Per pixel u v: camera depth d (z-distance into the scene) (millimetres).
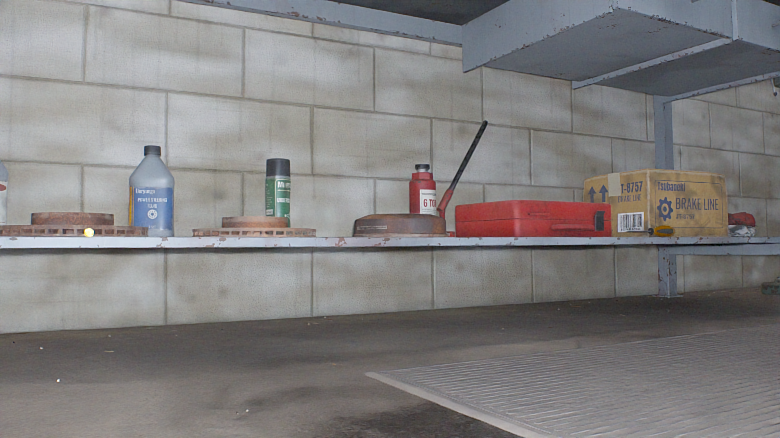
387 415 754
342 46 1904
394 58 1989
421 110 2026
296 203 1815
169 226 1509
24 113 1497
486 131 2144
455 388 872
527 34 1715
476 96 2132
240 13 1761
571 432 656
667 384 872
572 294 2295
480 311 1942
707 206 1911
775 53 1811
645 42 1725
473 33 1936
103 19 1591
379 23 1853
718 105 2754
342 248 1876
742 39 1683
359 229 1456
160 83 1651
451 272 2052
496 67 1976
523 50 1802
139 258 1608
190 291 1665
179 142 1668
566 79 2120
